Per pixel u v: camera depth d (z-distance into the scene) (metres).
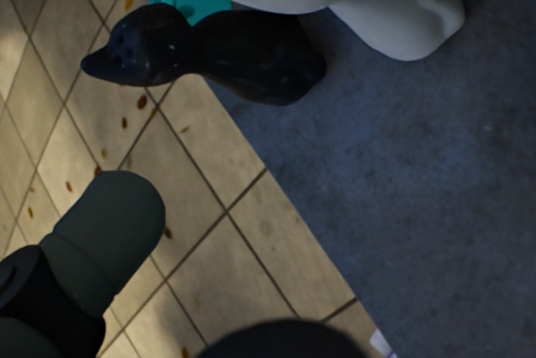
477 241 0.229
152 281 1.792
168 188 1.615
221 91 0.294
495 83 0.205
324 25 0.244
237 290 1.551
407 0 0.177
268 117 0.280
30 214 2.245
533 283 0.218
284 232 1.388
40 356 0.063
